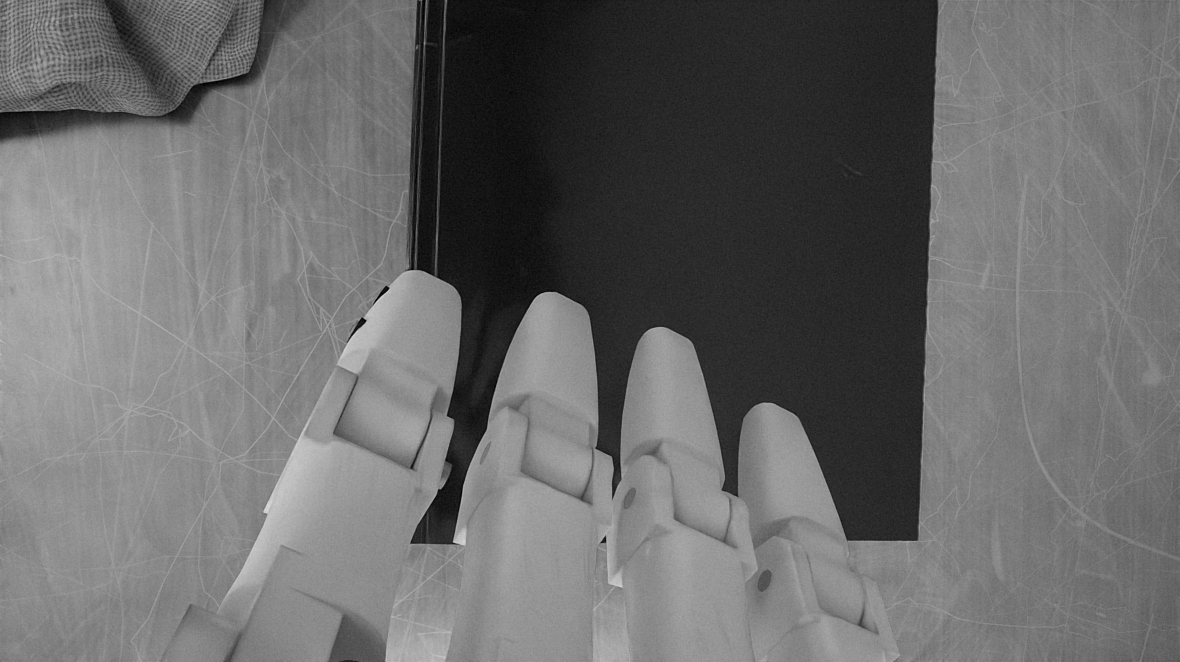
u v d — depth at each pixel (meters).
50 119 0.220
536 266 0.238
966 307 0.270
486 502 0.096
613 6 0.240
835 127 0.253
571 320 0.132
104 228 0.223
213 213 0.228
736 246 0.249
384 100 0.236
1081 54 0.275
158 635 0.228
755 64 0.248
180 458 0.228
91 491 0.224
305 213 0.233
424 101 0.233
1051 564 0.278
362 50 0.234
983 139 0.269
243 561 0.232
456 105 0.234
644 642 0.093
